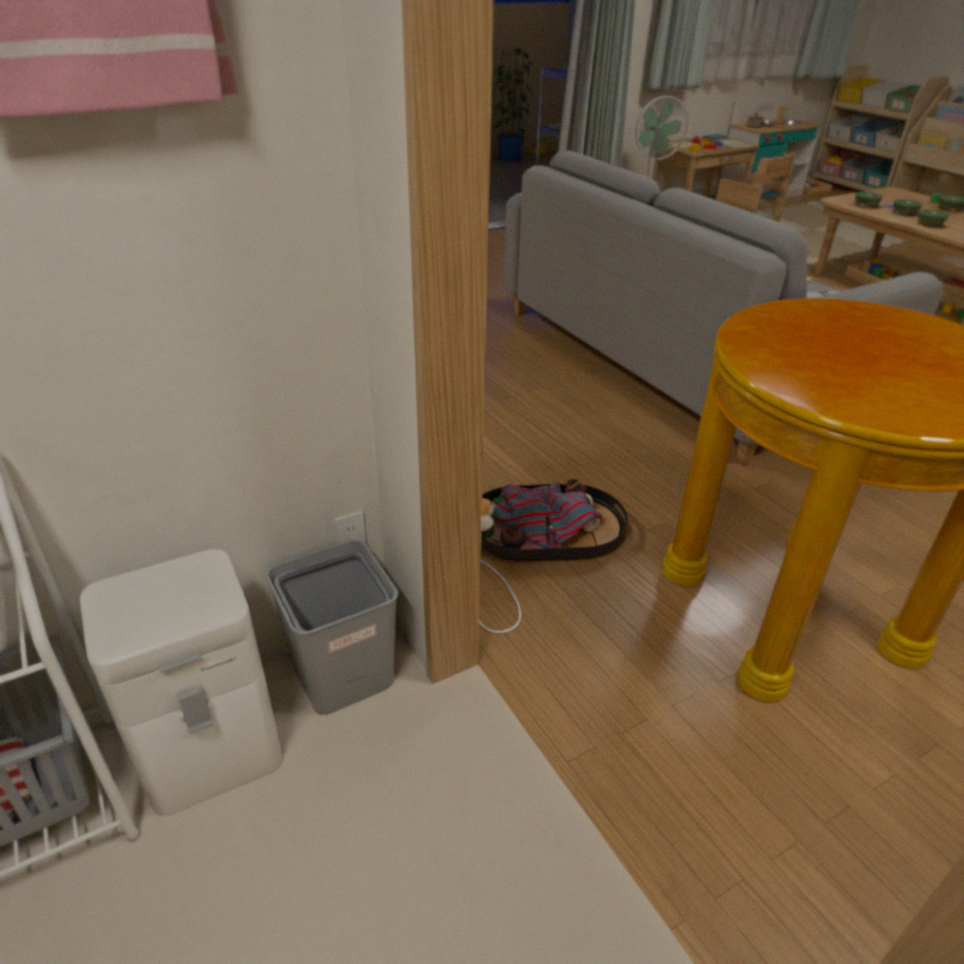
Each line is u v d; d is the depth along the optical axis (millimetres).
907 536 2271
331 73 1226
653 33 4496
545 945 1319
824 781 1591
